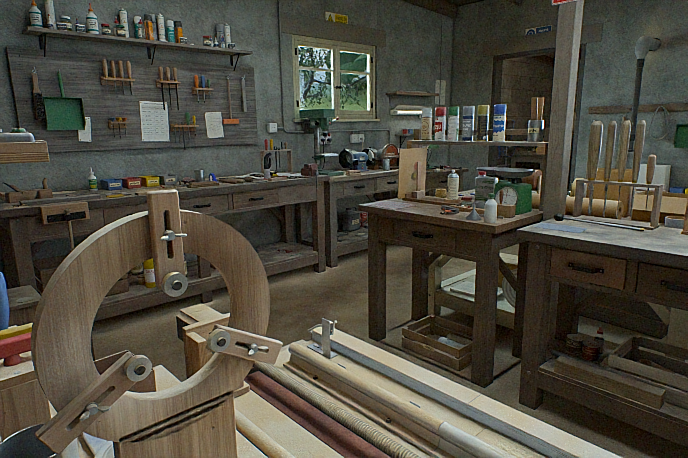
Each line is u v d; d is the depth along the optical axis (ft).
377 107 17.633
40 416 1.924
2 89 10.101
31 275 9.274
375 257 9.383
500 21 18.422
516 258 10.977
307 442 2.605
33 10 10.020
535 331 7.126
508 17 18.170
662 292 5.838
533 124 8.035
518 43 18.015
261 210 14.849
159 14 11.819
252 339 1.692
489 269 7.539
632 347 7.224
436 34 19.299
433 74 19.534
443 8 19.044
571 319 7.871
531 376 7.289
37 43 10.394
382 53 17.410
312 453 2.518
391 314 11.099
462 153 20.523
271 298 12.254
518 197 8.015
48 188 10.113
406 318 10.858
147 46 11.829
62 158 11.011
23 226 9.071
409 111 18.445
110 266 1.364
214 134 13.325
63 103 10.749
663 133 15.104
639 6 15.077
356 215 16.843
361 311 11.305
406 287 12.918
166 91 12.275
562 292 7.912
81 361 1.349
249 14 13.640
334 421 2.790
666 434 6.059
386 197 18.515
